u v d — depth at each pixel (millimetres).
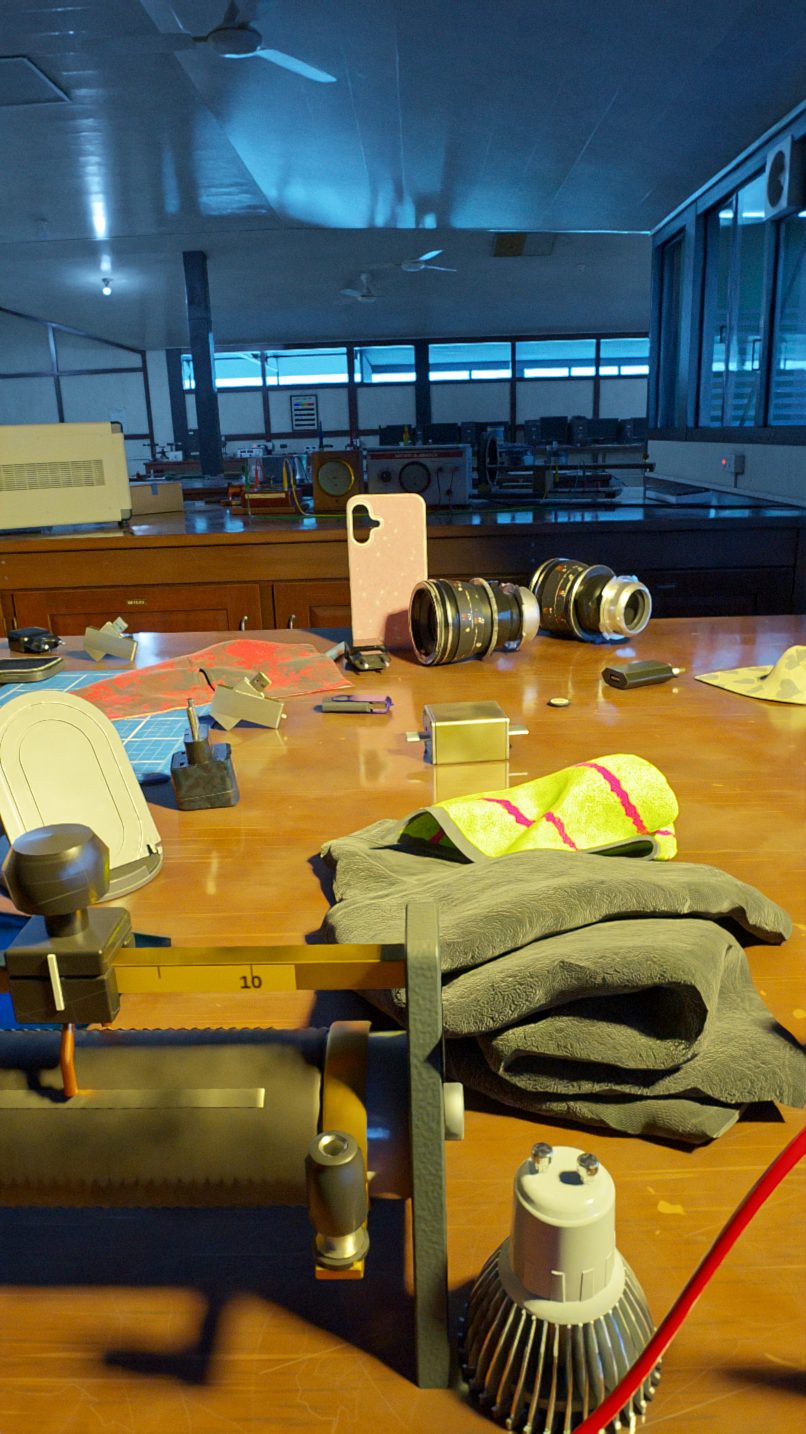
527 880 363
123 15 4104
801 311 6288
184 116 5474
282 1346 220
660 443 6449
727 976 349
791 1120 287
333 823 523
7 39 4282
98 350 12143
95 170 6485
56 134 5677
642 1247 244
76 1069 223
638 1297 207
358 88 4626
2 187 6784
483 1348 205
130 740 672
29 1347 221
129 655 923
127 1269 242
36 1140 215
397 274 9833
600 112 4387
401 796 558
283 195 7264
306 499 3179
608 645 923
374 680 822
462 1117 227
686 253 5625
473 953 301
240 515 2644
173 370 12182
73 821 460
